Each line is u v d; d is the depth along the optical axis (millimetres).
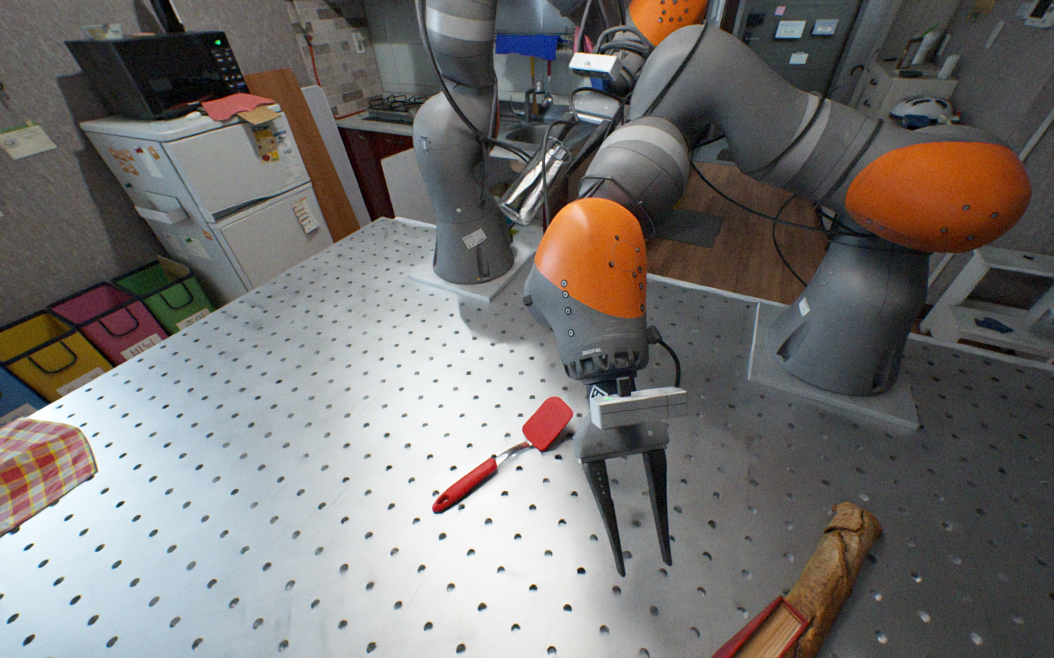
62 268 1824
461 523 620
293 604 544
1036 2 1805
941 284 2146
